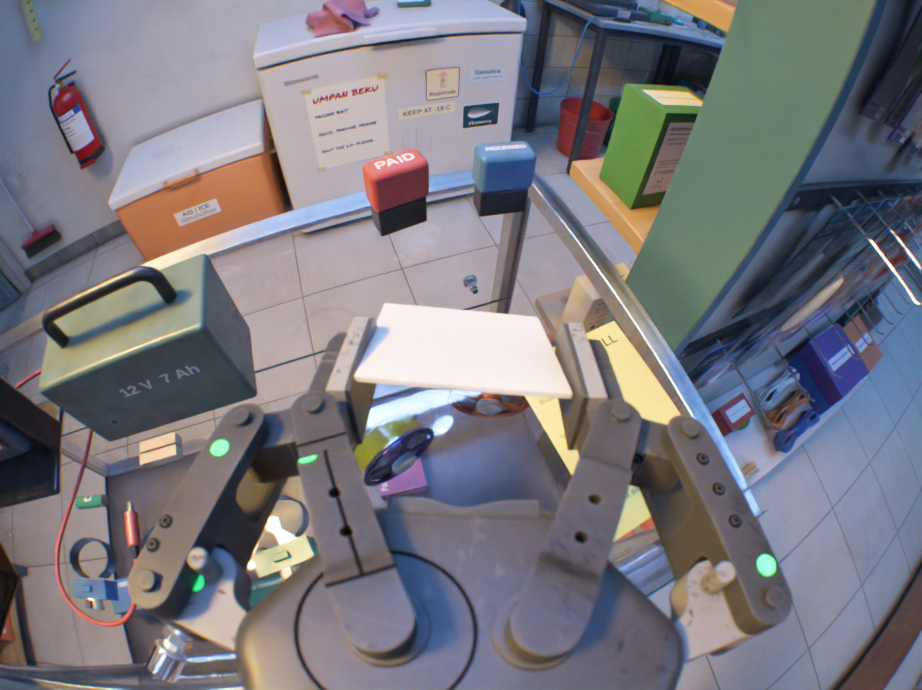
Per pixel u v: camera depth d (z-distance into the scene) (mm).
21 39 662
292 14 1307
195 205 1411
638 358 324
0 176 1046
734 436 1018
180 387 247
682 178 310
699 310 342
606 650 56
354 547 67
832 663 759
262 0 1195
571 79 2066
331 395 104
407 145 1508
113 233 1721
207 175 1336
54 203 1375
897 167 325
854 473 1168
